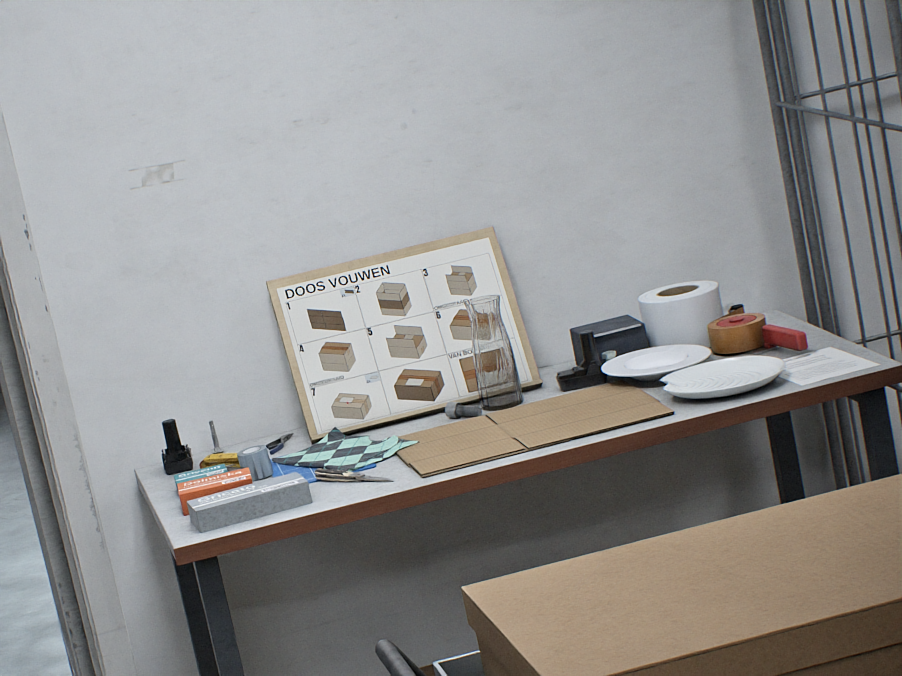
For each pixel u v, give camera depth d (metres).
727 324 4.873
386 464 4.629
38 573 7.570
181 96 4.914
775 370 4.624
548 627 2.954
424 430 4.781
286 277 4.980
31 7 4.838
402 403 4.920
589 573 3.115
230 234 4.980
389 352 4.946
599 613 2.963
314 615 5.156
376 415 4.912
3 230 4.896
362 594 5.163
